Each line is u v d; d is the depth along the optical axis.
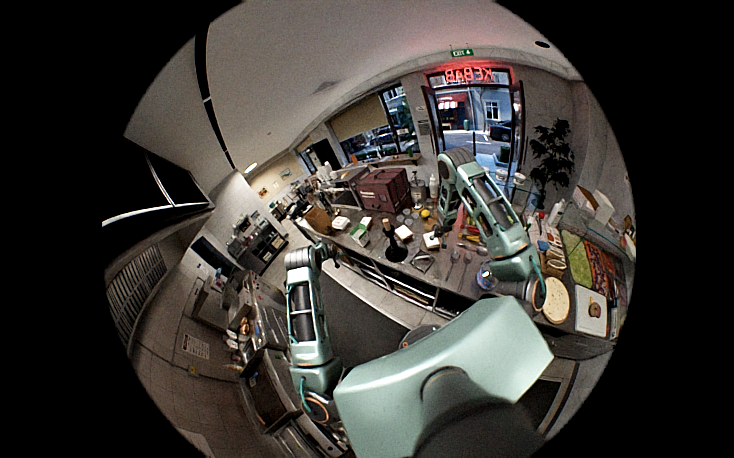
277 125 1.802
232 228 2.555
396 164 2.940
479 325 0.125
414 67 0.958
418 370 0.119
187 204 0.387
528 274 0.128
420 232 0.965
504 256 0.174
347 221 1.335
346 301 1.784
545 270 0.341
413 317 1.334
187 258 0.849
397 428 0.063
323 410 0.112
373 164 3.186
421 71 0.976
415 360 0.136
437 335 0.160
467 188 0.237
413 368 0.124
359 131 2.835
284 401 0.396
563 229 0.338
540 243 0.437
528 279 0.131
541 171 0.657
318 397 0.132
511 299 0.118
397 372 0.128
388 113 2.103
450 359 0.112
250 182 4.145
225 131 0.725
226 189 2.156
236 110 0.572
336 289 1.981
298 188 5.726
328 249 0.621
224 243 2.421
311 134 3.521
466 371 0.091
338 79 1.153
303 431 0.248
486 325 0.118
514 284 0.157
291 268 0.309
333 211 1.721
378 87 1.553
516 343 0.077
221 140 0.765
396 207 1.205
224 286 1.304
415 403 0.086
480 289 0.539
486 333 0.111
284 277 2.648
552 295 0.247
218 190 1.977
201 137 0.428
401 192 1.198
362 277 1.966
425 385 0.094
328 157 3.647
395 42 0.436
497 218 0.194
